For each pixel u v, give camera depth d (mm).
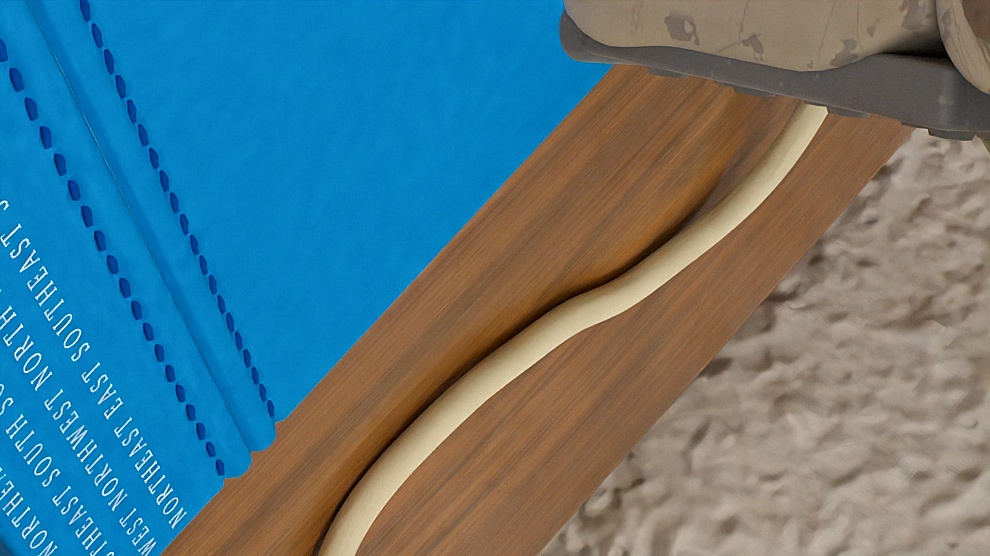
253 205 310
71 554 319
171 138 288
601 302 451
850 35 134
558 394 470
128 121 278
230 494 385
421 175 342
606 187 438
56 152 272
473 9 329
